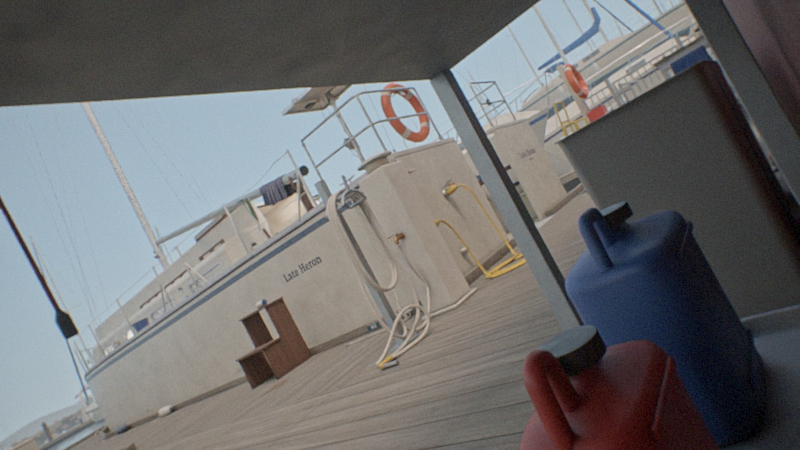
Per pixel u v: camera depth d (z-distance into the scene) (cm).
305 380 339.4
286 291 476.2
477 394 151.5
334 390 261.6
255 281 497.2
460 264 391.3
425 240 316.1
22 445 357.2
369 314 430.5
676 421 42.7
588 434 39.4
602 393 42.6
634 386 42.6
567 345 46.0
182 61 49.9
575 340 46.2
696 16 75.0
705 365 59.1
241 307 522.0
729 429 59.1
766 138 74.2
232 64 55.6
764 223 98.1
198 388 618.1
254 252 487.9
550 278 98.9
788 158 73.5
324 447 178.5
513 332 194.7
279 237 463.9
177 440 378.2
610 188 111.6
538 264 99.5
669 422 41.6
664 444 39.4
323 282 449.0
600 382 44.1
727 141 97.4
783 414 60.7
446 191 414.3
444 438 133.2
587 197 528.4
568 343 46.4
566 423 39.9
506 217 100.7
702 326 59.8
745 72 73.6
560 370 42.7
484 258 420.7
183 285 656.7
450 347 223.1
